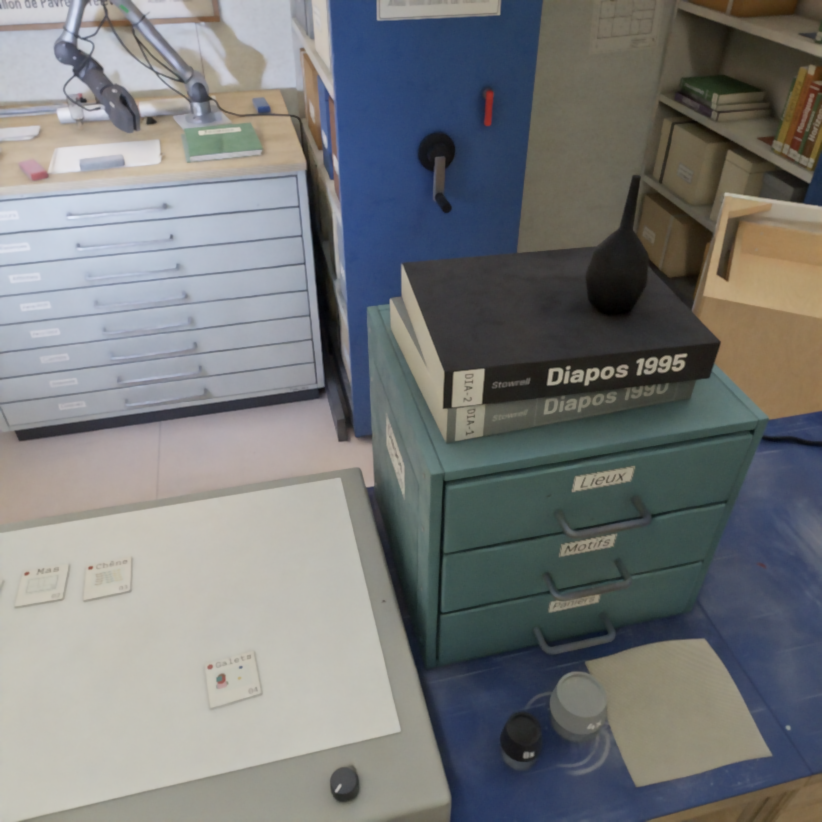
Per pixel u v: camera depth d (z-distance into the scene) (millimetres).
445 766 716
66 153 2105
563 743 734
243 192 2087
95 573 807
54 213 1999
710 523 748
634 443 650
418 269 734
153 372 2379
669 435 654
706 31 2874
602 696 730
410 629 840
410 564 788
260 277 2262
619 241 623
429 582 704
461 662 806
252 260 2221
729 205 1876
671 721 752
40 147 2154
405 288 739
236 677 707
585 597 777
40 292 2130
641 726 748
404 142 1859
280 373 2500
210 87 2620
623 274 626
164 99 2398
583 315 663
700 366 642
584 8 2759
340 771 626
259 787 629
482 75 1802
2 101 2493
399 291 2127
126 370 2351
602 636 782
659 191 3096
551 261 748
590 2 2751
